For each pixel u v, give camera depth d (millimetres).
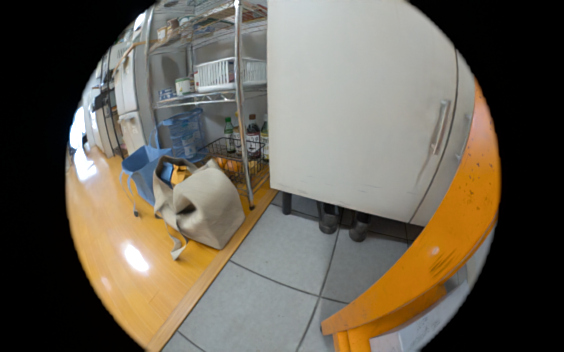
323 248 521
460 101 179
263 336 287
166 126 836
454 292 118
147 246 468
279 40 291
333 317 231
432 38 136
